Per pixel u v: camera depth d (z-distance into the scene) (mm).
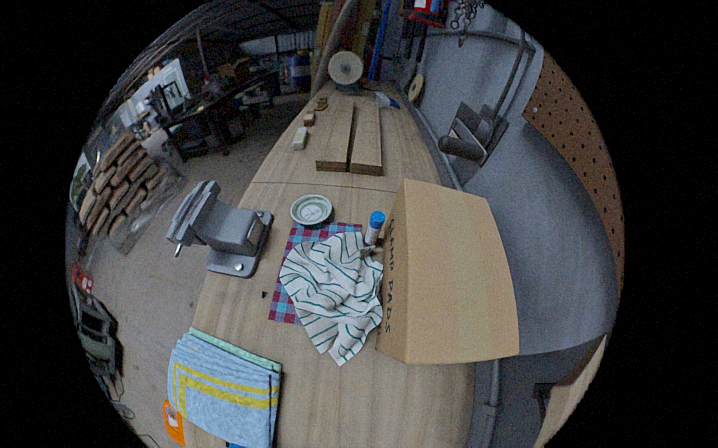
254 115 2656
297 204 393
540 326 139
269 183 451
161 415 543
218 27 2022
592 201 66
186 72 2900
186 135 2390
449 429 188
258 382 206
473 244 202
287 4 2027
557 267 128
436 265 186
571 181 97
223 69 1730
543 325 134
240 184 1745
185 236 227
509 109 182
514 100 162
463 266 186
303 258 316
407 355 141
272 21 3071
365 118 607
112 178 767
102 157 593
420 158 542
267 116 2734
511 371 162
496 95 203
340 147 482
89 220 563
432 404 218
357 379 245
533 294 165
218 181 1783
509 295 167
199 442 139
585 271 80
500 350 136
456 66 304
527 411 93
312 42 4891
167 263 1244
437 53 382
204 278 1212
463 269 184
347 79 760
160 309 1030
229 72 1827
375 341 277
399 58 894
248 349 257
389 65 1355
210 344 246
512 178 215
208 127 1840
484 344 141
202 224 256
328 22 897
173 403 155
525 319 170
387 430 199
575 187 92
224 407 177
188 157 2116
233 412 176
